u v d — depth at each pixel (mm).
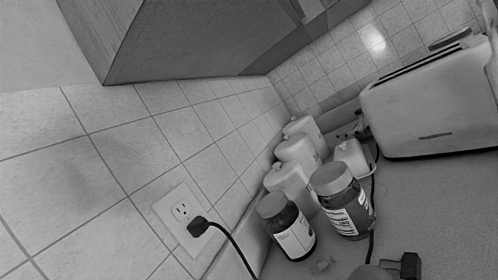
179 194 282
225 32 328
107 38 208
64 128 193
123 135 252
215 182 360
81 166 193
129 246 198
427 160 325
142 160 261
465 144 263
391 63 716
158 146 293
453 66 233
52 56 208
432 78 260
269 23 395
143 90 314
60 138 186
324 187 256
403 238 224
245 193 416
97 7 197
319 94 883
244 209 390
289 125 650
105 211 194
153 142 289
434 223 214
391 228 249
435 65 252
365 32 713
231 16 289
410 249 205
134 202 226
